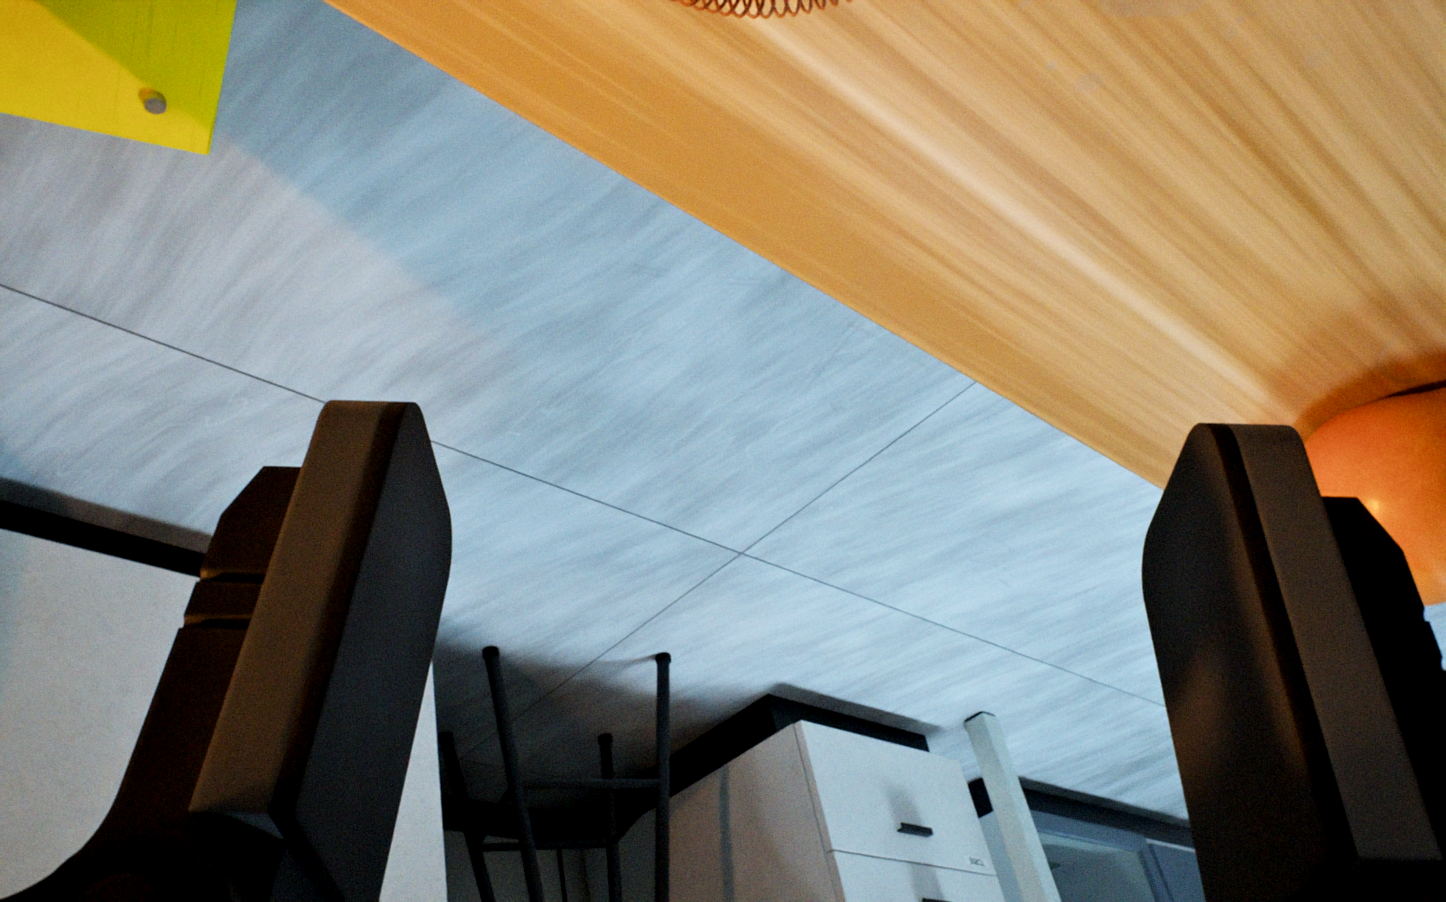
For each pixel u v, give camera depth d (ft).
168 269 4.163
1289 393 1.319
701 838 7.609
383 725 0.317
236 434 4.866
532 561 5.960
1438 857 0.247
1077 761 9.542
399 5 0.780
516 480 5.434
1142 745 9.530
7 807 4.115
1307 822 0.258
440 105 3.855
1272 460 0.312
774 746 7.403
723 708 7.635
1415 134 1.043
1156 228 1.075
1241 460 0.312
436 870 5.119
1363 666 0.275
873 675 7.662
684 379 5.107
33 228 3.934
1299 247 1.131
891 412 5.552
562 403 5.083
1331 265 1.161
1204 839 0.317
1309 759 0.261
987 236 1.044
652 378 5.064
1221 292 1.162
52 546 4.734
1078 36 0.897
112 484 4.962
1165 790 10.497
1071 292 1.122
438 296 4.487
